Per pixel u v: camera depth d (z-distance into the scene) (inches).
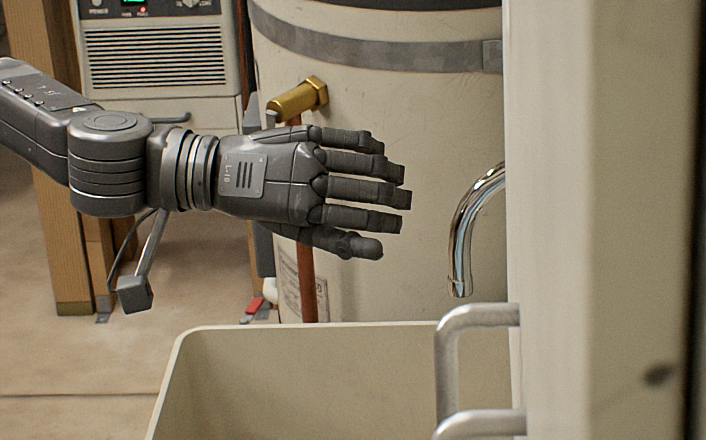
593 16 7.71
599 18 7.70
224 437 77.41
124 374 134.27
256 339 75.00
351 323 74.49
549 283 12.54
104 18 131.50
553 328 12.03
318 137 45.84
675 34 7.70
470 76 71.35
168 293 146.41
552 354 12.34
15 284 149.91
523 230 20.17
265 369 75.65
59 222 139.22
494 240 75.37
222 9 130.47
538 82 13.71
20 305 146.20
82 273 141.54
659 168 8.04
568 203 9.46
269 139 46.46
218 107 134.79
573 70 8.59
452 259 59.63
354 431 76.75
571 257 9.29
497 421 21.14
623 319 8.47
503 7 30.79
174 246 154.79
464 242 59.19
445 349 23.98
